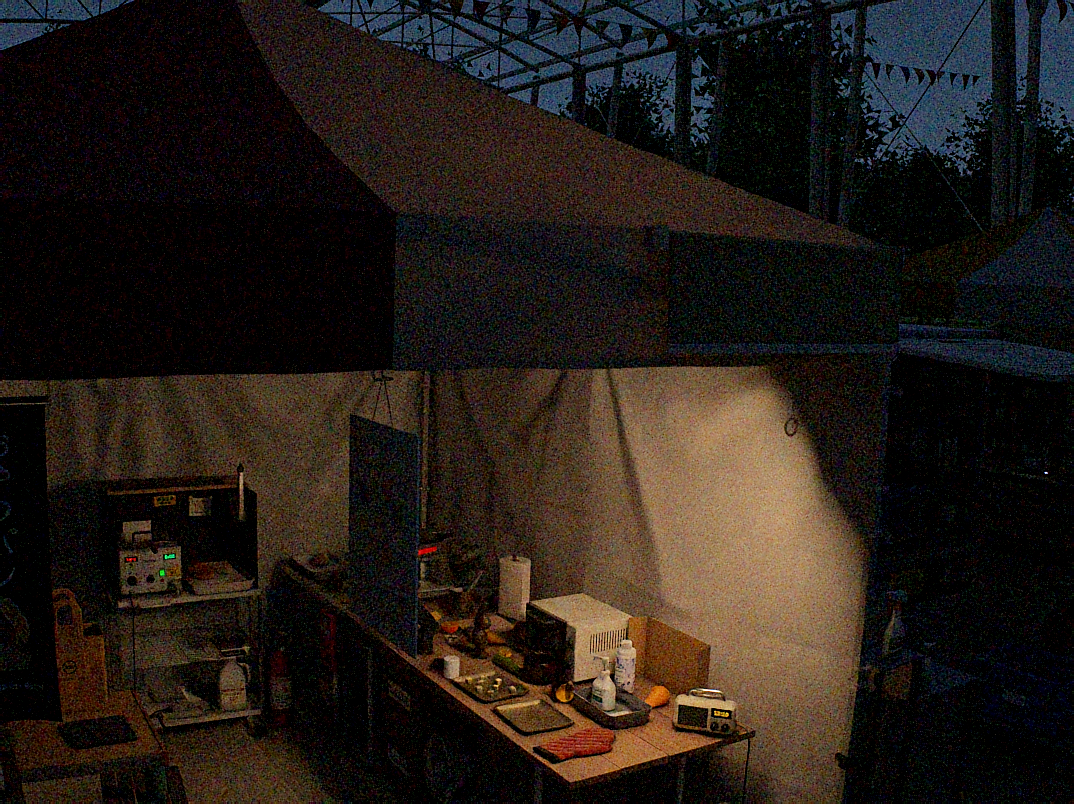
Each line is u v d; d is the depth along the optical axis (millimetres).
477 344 2207
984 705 4671
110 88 2449
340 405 5307
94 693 3094
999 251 8839
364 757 4498
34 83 2309
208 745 4507
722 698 3212
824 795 3140
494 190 2445
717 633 3586
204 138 2316
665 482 3870
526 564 4364
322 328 2026
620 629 3694
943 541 6053
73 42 2552
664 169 2954
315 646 5270
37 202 1730
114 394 4690
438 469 5445
